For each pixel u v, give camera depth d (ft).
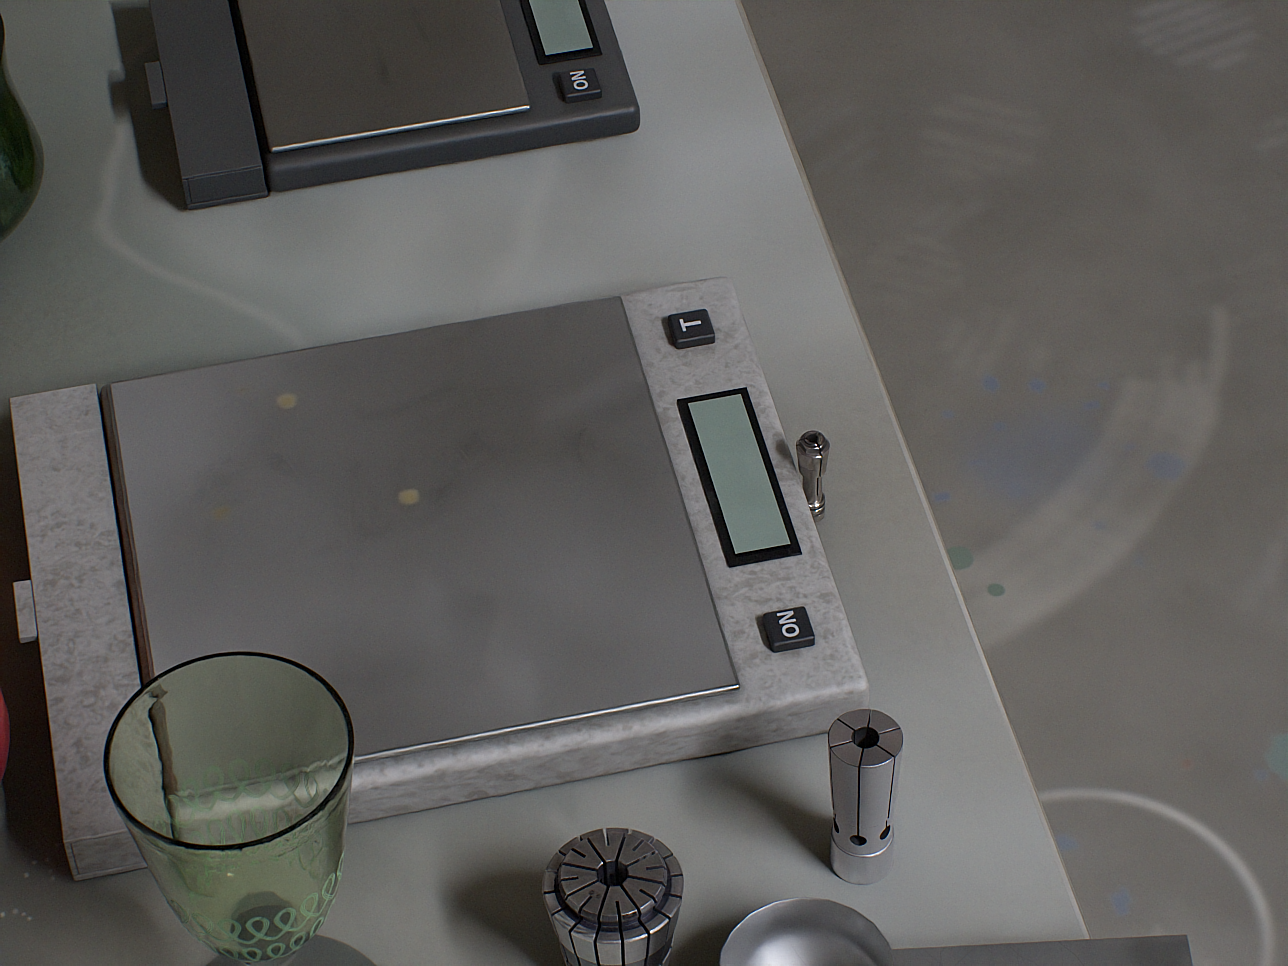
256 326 3.843
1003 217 8.236
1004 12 8.771
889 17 8.771
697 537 3.488
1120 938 3.142
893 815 3.341
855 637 3.500
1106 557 7.467
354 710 3.327
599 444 3.565
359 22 4.097
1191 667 7.249
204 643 3.392
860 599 3.536
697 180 3.990
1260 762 7.068
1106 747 7.107
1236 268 8.090
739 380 3.642
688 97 4.093
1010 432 7.740
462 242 3.929
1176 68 8.599
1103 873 6.884
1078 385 7.837
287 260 3.916
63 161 4.046
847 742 3.158
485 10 4.106
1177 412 7.765
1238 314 7.983
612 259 3.902
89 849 3.265
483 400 3.614
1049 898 3.267
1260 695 7.191
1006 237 8.187
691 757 3.370
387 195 3.987
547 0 4.126
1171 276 8.078
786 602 3.424
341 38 4.077
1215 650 7.279
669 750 3.352
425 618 3.406
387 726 3.312
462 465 3.550
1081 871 6.889
